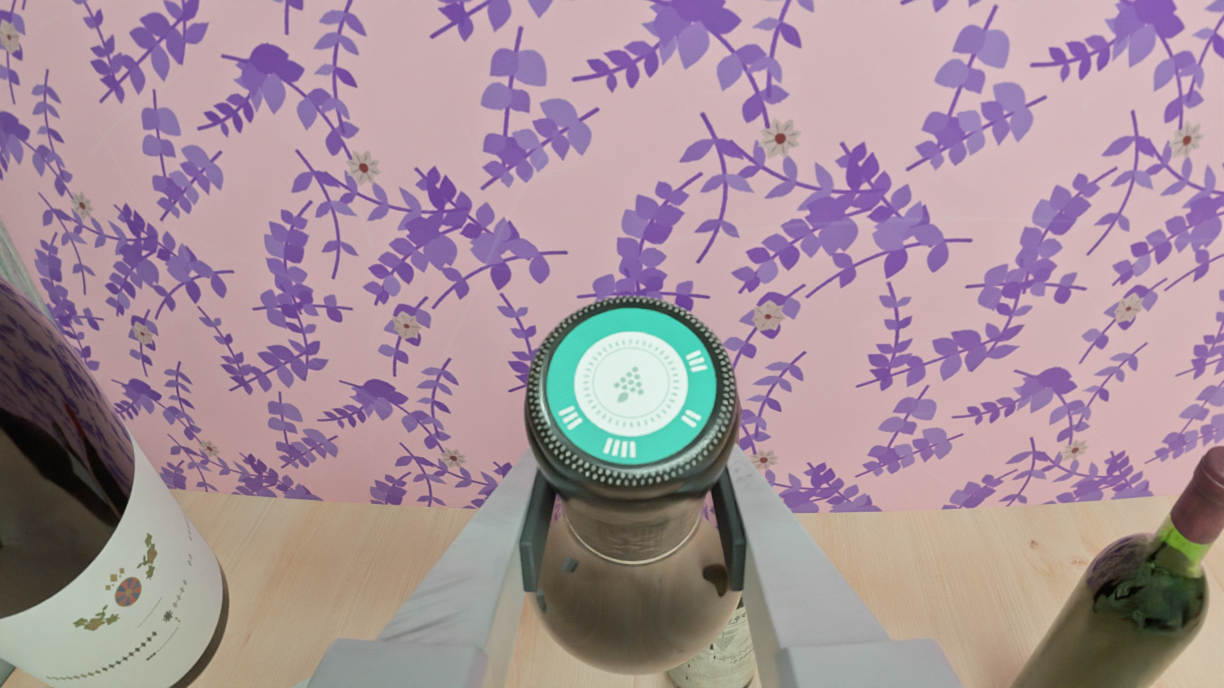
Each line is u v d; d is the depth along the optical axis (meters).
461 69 0.425
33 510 0.132
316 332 0.572
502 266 0.511
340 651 0.070
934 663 0.064
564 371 0.089
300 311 0.560
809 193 0.447
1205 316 0.456
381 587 0.611
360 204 0.492
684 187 0.456
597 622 0.176
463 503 0.684
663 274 0.498
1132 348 0.483
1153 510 0.563
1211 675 0.417
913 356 0.514
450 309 0.540
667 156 0.445
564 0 0.393
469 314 0.541
